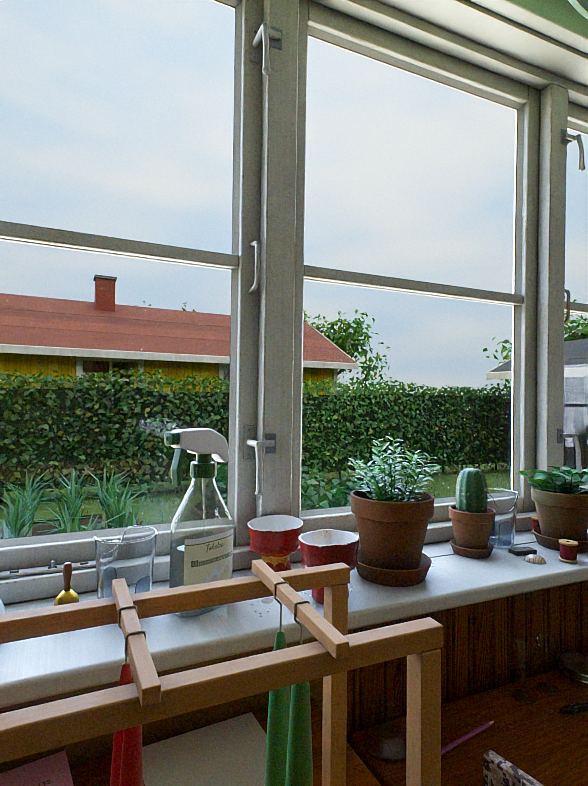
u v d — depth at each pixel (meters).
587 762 0.708
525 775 0.564
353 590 0.706
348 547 0.646
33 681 0.482
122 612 0.352
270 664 0.305
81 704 0.264
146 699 0.262
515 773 0.567
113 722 0.265
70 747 0.621
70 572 0.600
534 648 0.948
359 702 0.787
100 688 0.636
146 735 0.659
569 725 0.785
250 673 0.298
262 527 0.784
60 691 0.492
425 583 0.738
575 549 0.844
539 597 0.956
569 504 0.896
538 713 0.812
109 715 0.264
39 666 0.502
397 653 0.343
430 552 0.887
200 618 0.611
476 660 0.887
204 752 0.594
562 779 0.675
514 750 0.726
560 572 0.801
